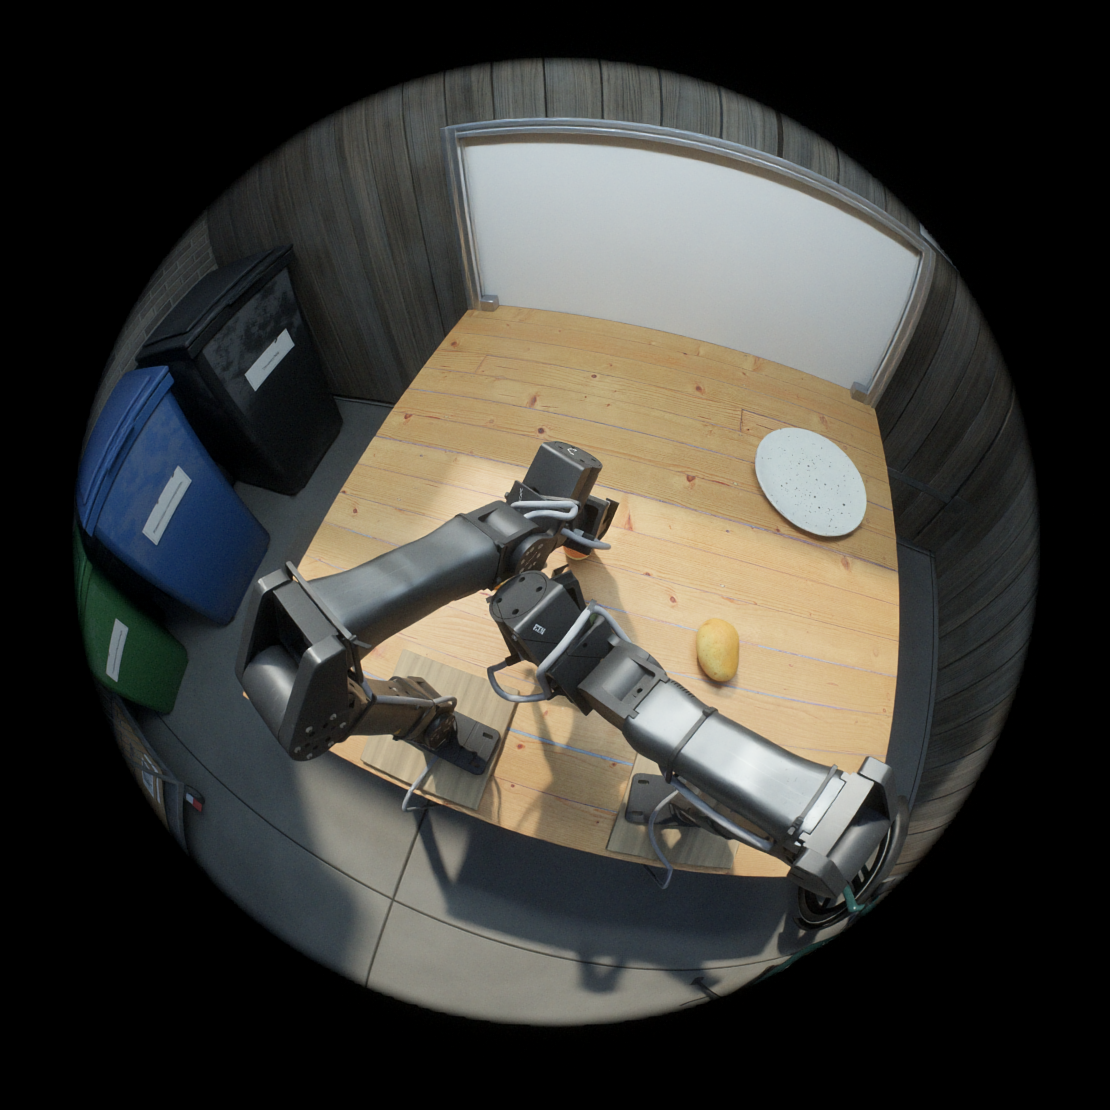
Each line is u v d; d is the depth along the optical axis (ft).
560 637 1.278
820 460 2.823
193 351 3.131
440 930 3.329
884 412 3.814
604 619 1.295
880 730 1.957
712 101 1.729
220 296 3.280
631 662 1.197
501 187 2.680
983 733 2.500
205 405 4.112
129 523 2.918
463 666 2.275
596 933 3.336
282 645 0.992
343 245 4.098
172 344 3.030
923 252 1.595
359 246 4.094
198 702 4.488
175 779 3.277
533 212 2.848
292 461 5.588
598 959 3.135
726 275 2.855
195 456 3.775
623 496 2.739
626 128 1.918
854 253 2.158
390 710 1.346
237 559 4.951
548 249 3.138
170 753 4.019
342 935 3.088
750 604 2.384
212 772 4.021
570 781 1.986
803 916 2.556
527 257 3.255
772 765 0.827
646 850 1.767
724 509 2.680
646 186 2.404
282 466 5.403
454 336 3.572
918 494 4.465
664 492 2.746
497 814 1.909
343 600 0.951
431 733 1.668
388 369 5.977
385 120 2.410
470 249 3.164
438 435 3.020
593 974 3.006
